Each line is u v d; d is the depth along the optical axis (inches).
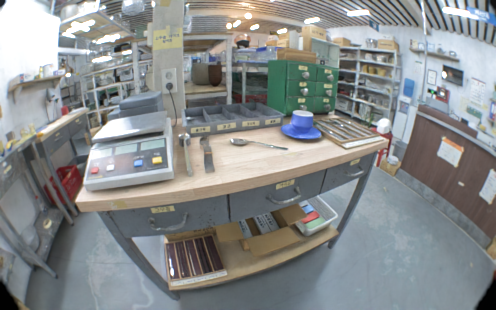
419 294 16.31
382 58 116.24
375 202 54.45
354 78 168.07
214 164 18.47
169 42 28.03
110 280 25.28
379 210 50.22
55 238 27.55
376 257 33.37
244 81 38.76
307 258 38.08
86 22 49.17
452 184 34.85
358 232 43.36
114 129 16.30
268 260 31.48
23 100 22.59
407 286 20.75
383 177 68.94
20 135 22.22
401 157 72.01
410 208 47.03
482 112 36.84
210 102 60.86
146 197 13.37
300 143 23.61
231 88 44.00
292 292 29.45
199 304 26.23
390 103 117.82
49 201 33.88
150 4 98.53
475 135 23.29
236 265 30.34
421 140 51.45
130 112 22.65
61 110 48.72
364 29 132.90
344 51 170.31
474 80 38.45
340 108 182.38
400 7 61.53
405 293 19.20
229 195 17.99
